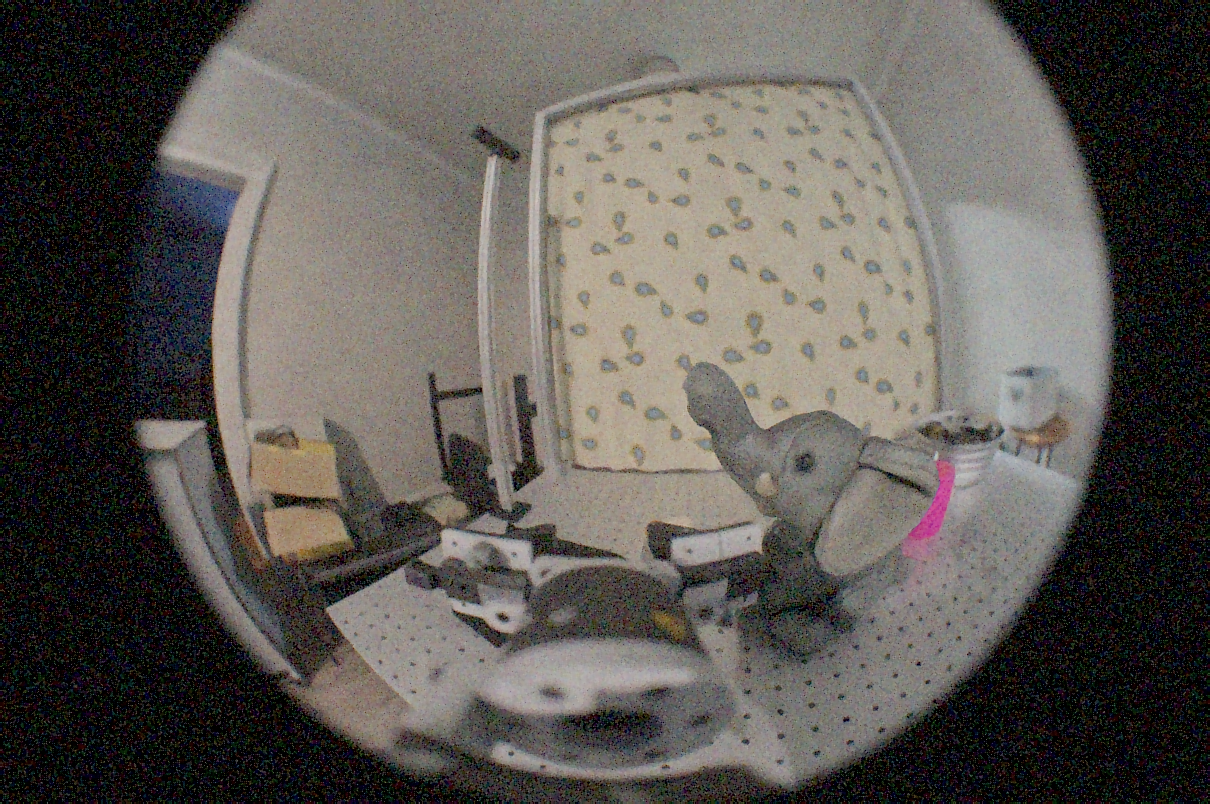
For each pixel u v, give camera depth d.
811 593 0.120
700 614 0.063
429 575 0.069
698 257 0.575
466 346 2.103
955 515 0.127
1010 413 0.290
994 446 0.125
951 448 0.188
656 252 0.610
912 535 0.152
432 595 0.181
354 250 1.165
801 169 0.514
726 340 0.559
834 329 0.490
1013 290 0.378
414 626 0.123
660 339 0.597
